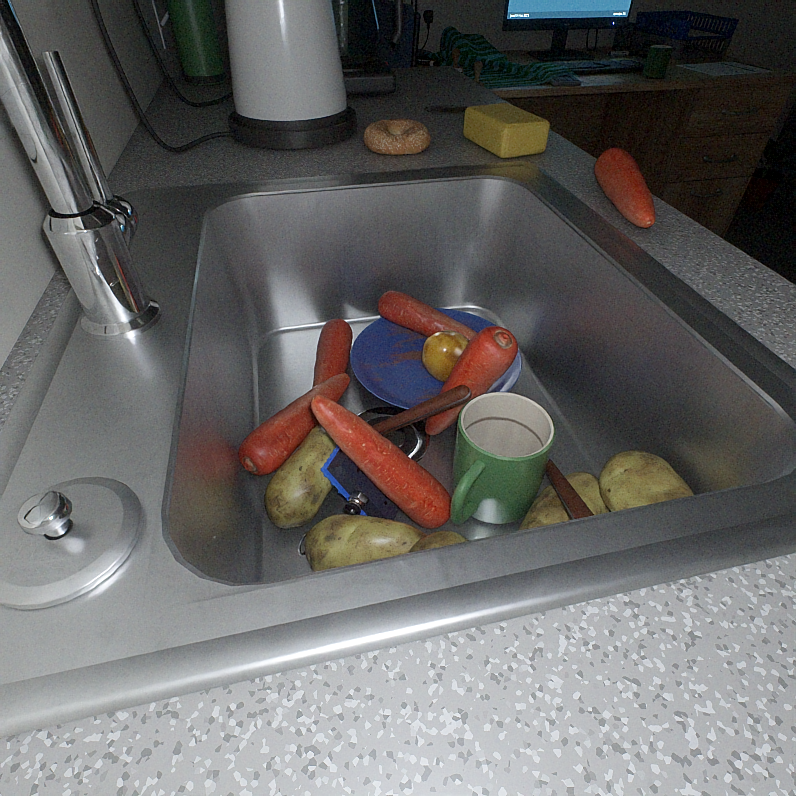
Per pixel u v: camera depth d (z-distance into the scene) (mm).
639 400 424
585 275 481
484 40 2089
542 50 2279
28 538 228
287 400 562
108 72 664
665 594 220
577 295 497
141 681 190
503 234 626
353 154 660
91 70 600
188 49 917
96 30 641
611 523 244
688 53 2194
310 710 187
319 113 667
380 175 594
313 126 671
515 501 415
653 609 215
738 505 252
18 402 303
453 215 618
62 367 330
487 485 405
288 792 169
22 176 402
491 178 597
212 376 398
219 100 854
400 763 175
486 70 1898
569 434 524
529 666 198
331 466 406
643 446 424
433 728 183
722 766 174
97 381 320
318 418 378
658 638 206
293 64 623
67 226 306
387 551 362
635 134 2221
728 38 2116
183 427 301
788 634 207
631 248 455
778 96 1939
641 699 190
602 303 460
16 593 211
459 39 1994
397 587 219
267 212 568
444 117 795
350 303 660
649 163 2163
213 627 207
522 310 614
